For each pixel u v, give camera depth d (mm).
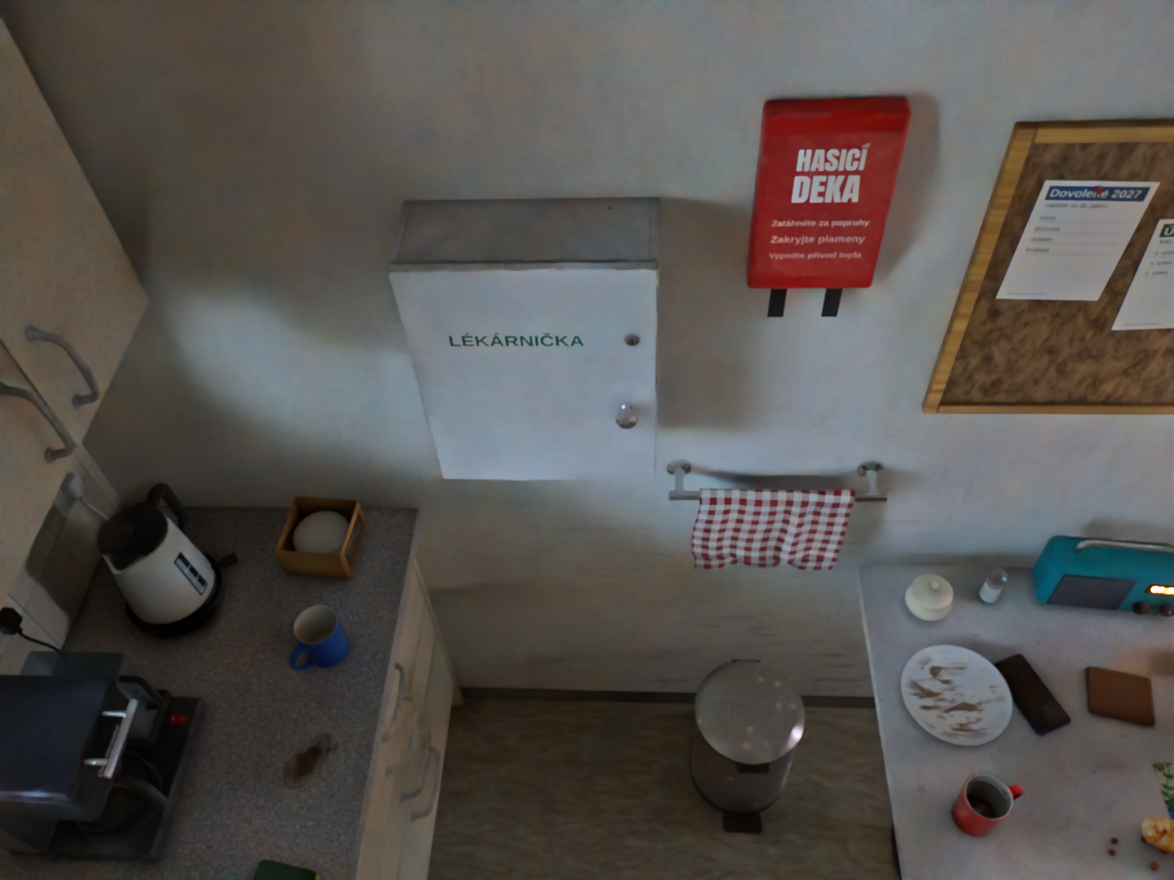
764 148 1239
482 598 2247
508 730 2600
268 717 1691
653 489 1885
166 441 1846
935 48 1167
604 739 2570
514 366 1413
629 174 1328
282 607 1830
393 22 1176
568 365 1406
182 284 1529
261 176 1361
